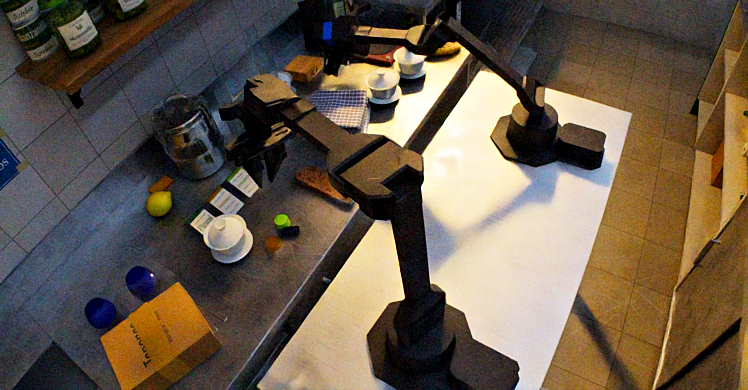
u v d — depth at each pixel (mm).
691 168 2067
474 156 1167
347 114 1189
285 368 890
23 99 896
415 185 565
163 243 1092
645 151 2185
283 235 1050
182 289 903
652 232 1887
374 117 1261
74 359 922
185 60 1248
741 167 1452
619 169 2140
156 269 1045
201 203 1157
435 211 1076
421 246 641
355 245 1165
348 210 1066
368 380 849
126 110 1141
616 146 1114
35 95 917
